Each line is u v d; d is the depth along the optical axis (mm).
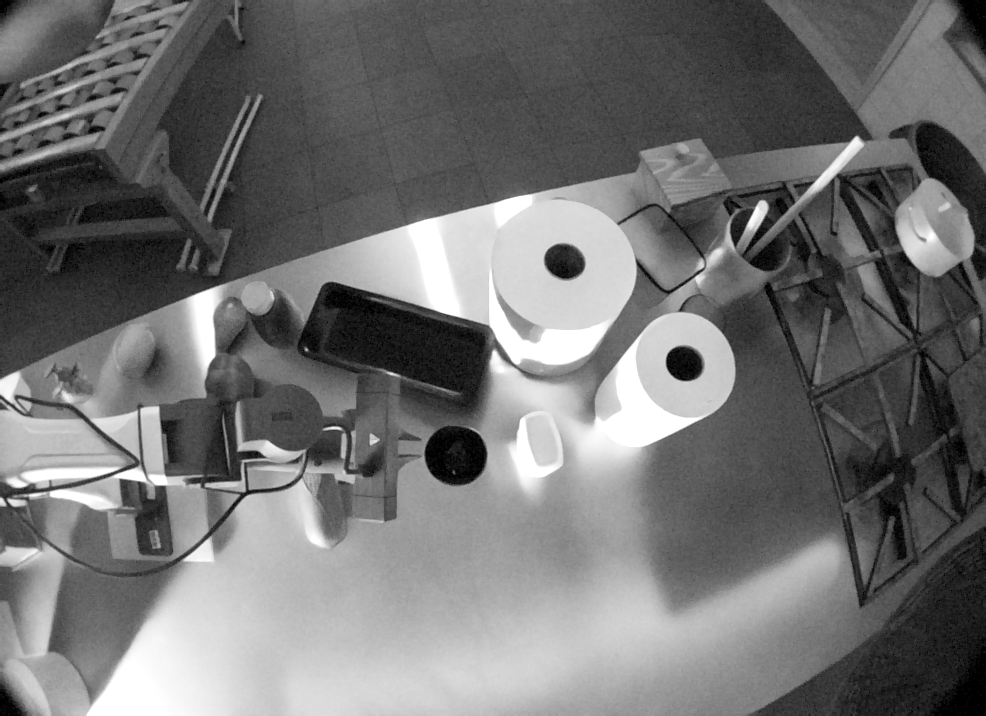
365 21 2236
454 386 781
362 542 717
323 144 1995
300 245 1859
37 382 786
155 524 697
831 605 663
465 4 2260
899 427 801
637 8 2267
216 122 2065
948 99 1418
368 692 647
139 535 690
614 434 727
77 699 560
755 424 758
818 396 781
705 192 768
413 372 788
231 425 436
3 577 660
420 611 687
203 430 431
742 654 651
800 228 923
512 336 683
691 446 751
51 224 1951
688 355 579
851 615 653
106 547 699
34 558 681
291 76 2130
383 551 713
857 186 883
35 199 1225
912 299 880
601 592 692
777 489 727
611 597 689
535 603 690
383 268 838
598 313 599
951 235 721
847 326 862
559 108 2035
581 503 731
